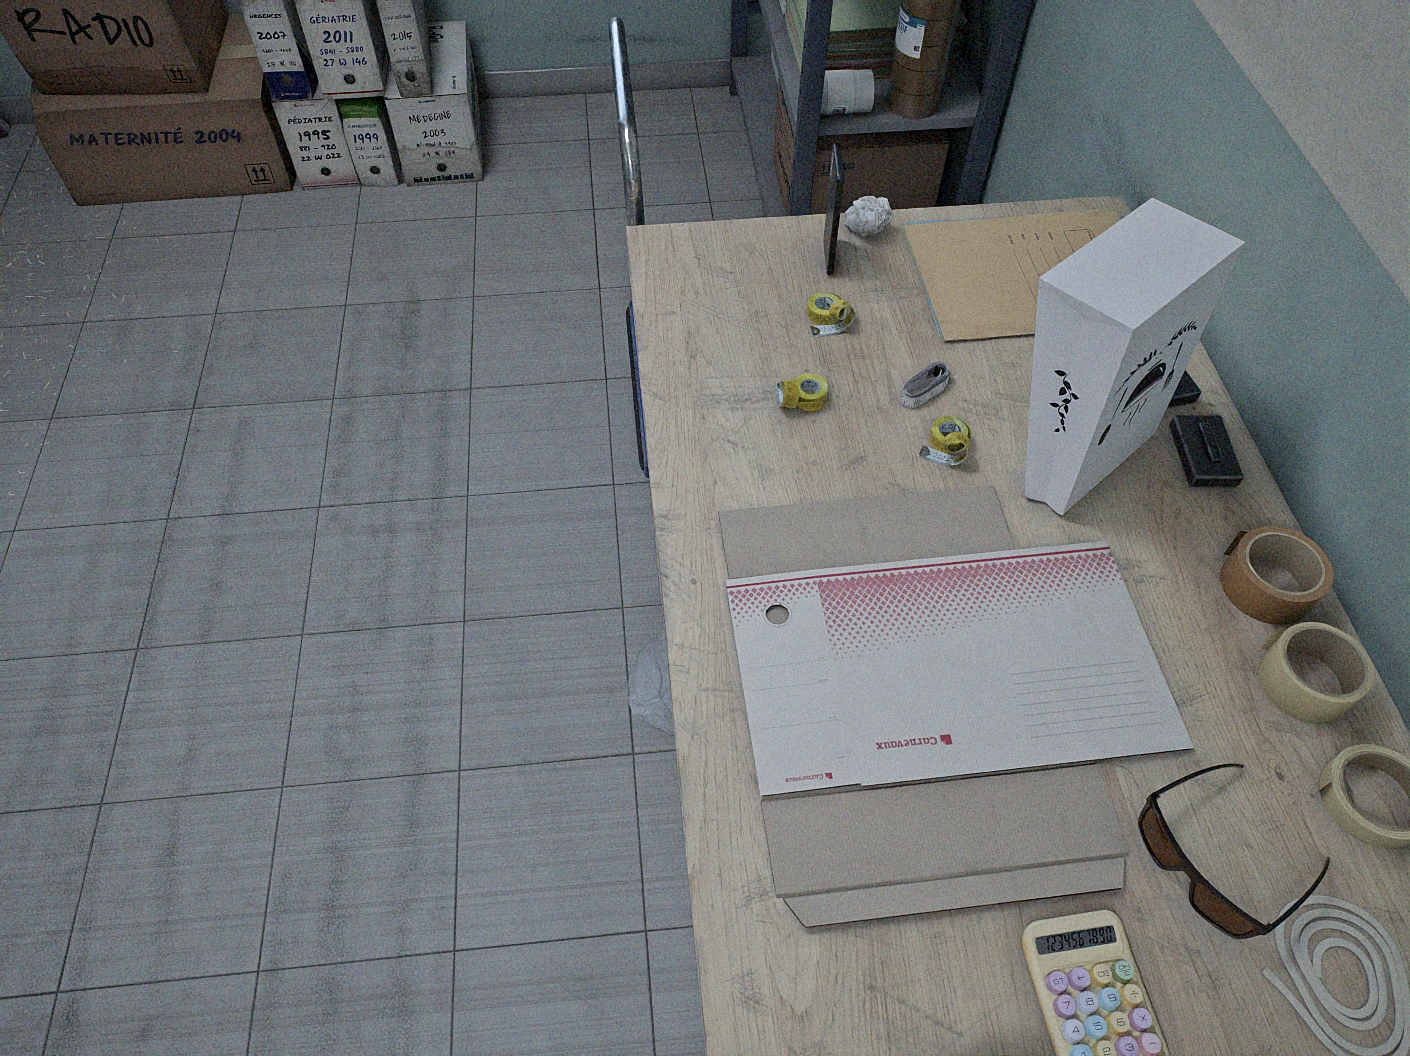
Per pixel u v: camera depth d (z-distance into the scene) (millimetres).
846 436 1321
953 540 1224
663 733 1898
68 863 1757
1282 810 1041
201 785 1837
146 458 2262
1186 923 978
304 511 2182
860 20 2112
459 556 2119
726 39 2979
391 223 2719
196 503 2193
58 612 2039
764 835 1025
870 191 2314
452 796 1827
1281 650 1092
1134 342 1046
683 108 3020
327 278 2596
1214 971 954
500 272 2612
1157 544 1227
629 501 2201
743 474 1285
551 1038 1606
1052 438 1188
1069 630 1149
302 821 1800
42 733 1892
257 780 1843
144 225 2710
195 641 2004
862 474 1285
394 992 1643
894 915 972
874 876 999
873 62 2156
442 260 2636
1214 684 1122
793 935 970
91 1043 1599
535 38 2920
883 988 944
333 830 1792
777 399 1354
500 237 2688
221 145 2661
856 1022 928
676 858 1767
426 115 2647
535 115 2997
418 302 2548
